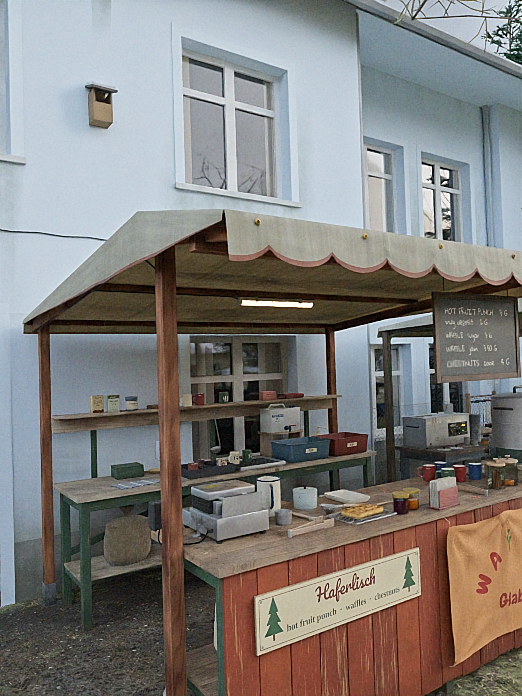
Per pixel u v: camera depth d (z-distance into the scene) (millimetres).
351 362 5916
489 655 2957
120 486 3846
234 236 1719
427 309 4719
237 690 2122
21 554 4076
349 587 2426
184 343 4854
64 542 3968
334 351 5525
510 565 2995
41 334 4021
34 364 4180
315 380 5641
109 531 3870
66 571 3936
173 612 2270
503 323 2897
